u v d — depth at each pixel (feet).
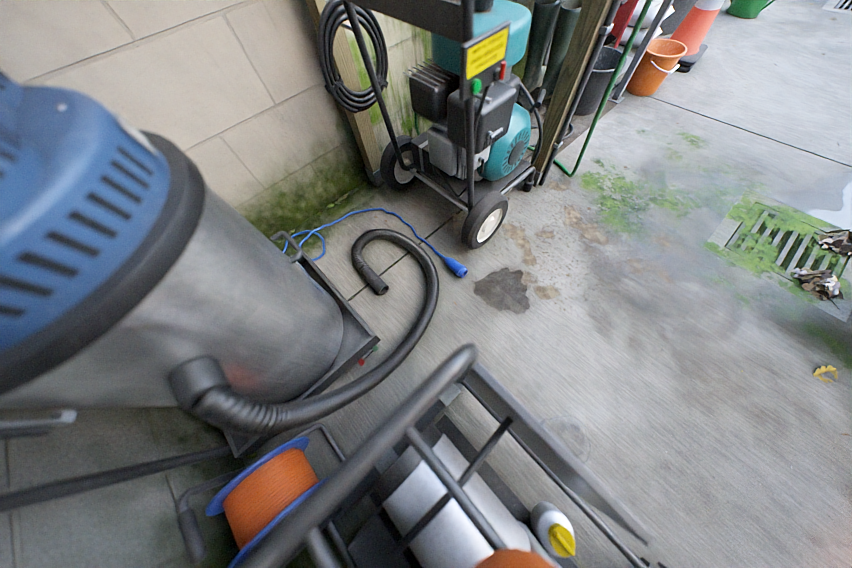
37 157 0.749
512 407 1.360
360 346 2.377
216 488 2.141
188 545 1.451
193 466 2.118
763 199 3.567
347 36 2.835
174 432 2.197
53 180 0.738
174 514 1.770
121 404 1.232
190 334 1.153
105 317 0.846
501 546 1.074
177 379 1.159
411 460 1.636
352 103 2.701
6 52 1.635
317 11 2.342
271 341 1.623
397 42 3.240
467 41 1.495
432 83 2.371
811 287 2.913
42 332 0.784
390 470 1.619
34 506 1.307
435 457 1.241
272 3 2.290
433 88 2.364
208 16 2.093
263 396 1.953
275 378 1.848
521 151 3.057
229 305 1.282
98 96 1.976
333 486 0.870
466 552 1.405
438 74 2.416
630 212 3.620
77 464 1.553
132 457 1.812
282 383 1.966
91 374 0.955
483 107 2.148
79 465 1.557
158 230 0.949
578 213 3.677
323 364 2.323
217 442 2.476
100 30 1.808
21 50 1.663
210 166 2.737
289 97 2.827
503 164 2.983
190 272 1.079
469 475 1.416
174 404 1.476
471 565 1.379
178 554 1.632
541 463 2.091
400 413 0.961
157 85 2.140
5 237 0.670
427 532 1.466
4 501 1.048
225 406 1.174
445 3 1.443
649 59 4.403
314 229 3.824
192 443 2.258
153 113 2.223
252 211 3.347
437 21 1.549
